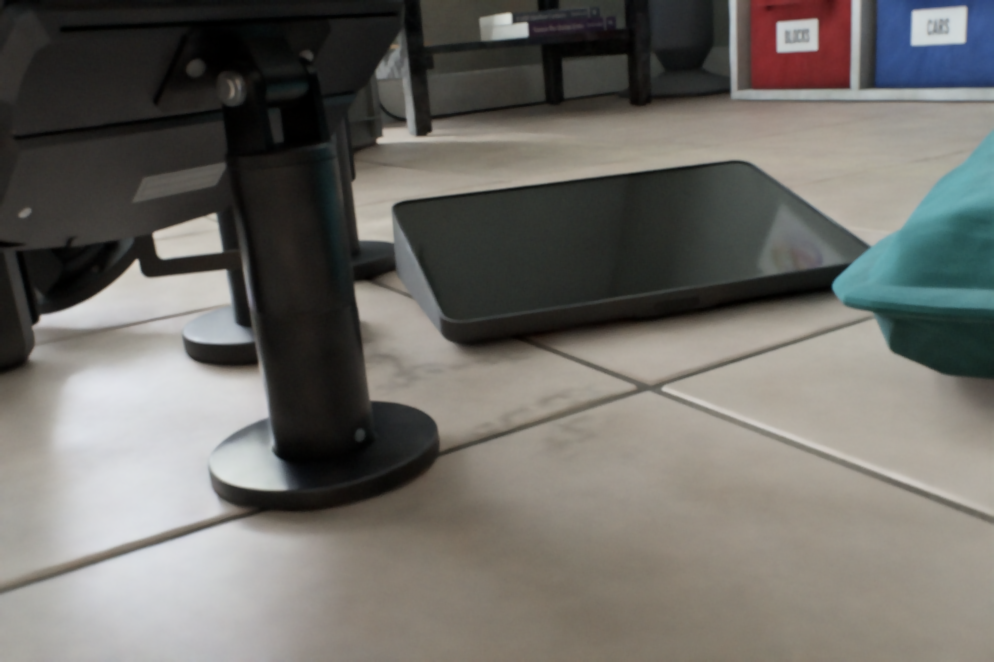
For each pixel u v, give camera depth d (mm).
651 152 1201
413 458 345
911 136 1132
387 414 388
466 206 607
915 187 815
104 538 324
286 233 326
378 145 1608
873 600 252
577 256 542
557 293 504
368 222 885
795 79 1737
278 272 330
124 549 319
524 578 278
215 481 346
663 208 597
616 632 249
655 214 589
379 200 1010
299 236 328
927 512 294
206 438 404
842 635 239
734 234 562
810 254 537
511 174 1117
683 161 1095
